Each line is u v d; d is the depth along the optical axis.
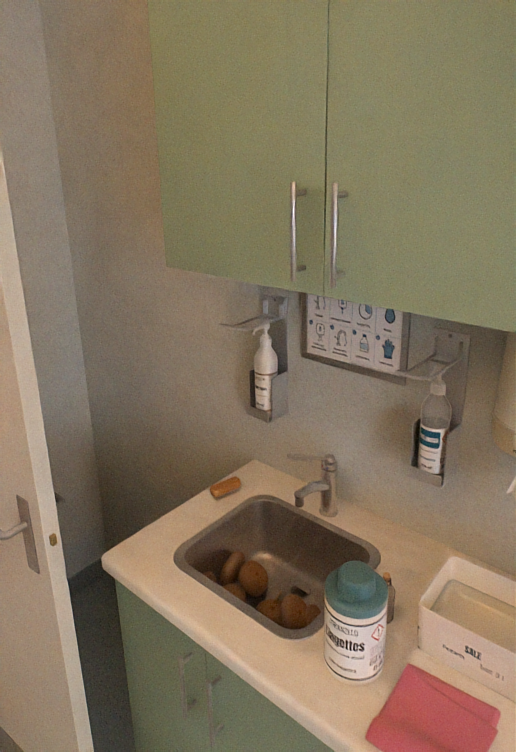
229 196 1.183
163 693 1.448
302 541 1.571
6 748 1.764
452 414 1.331
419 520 1.472
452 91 0.838
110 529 2.641
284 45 1.006
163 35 1.193
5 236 1.028
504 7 0.767
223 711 1.272
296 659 1.127
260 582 1.508
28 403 1.126
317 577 1.556
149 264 1.951
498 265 0.857
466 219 0.871
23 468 1.184
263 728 1.181
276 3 0.996
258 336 1.691
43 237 2.174
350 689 1.064
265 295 1.627
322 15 0.944
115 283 2.115
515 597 1.169
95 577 2.681
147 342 2.074
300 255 1.099
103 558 1.420
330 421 1.588
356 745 0.966
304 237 1.082
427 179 0.896
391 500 1.516
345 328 1.467
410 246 0.943
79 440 2.478
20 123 2.025
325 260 1.063
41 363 2.268
